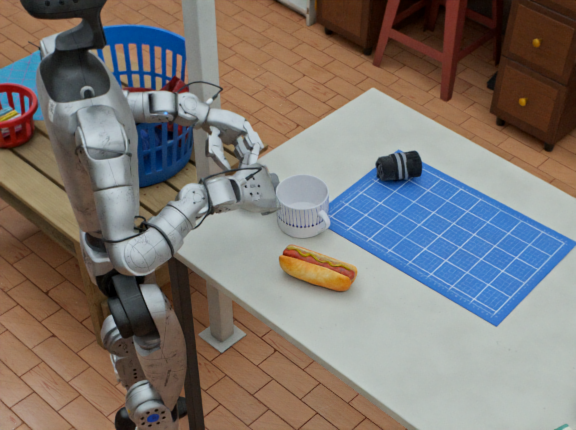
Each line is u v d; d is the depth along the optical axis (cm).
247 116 336.3
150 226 152.2
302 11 373.5
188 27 192.2
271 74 353.6
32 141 249.9
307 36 371.2
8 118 247.4
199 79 200.0
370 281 177.2
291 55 362.2
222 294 252.1
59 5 139.3
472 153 203.1
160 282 260.8
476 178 197.7
